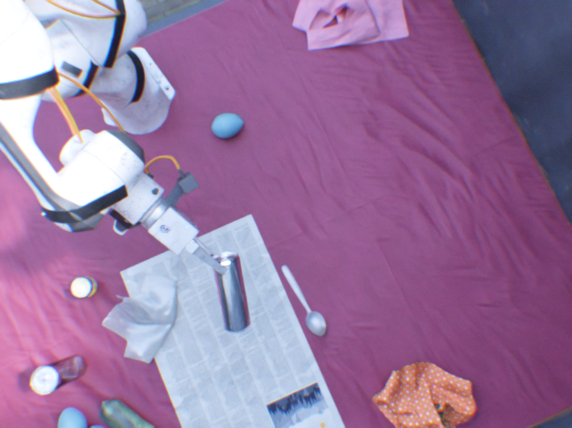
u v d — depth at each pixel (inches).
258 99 47.33
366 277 45.11
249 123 47.07
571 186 42.83
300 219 45.87
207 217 46.08
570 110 39.10
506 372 43.86
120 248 45.91
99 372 44.61
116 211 34.57
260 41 48.02
